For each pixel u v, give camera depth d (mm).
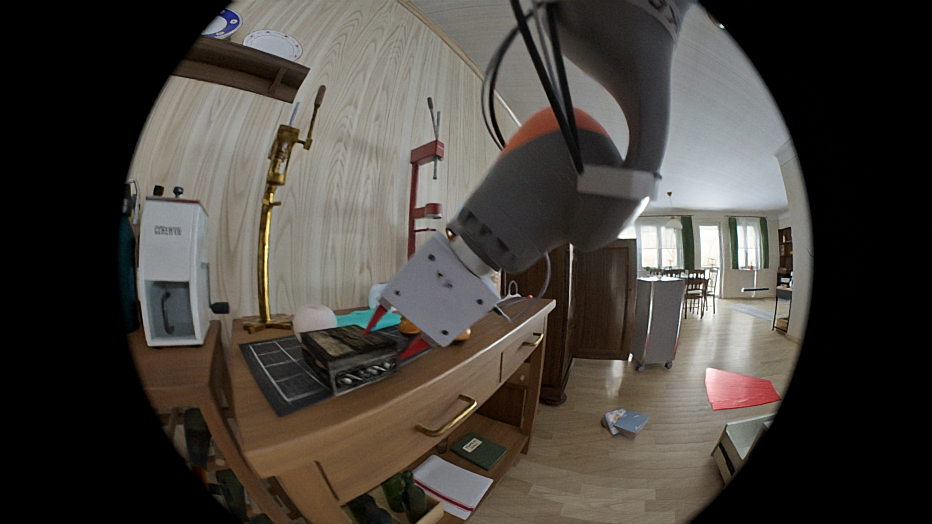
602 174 140
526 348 662
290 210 486
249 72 270
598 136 157
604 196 148
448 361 310
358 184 672
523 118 1981
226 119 275
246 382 152
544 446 880
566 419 1091
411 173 792
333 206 601
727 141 1173
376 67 661
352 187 653
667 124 107
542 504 497
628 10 58
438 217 731
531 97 1635
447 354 337
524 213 183
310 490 110
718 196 2684
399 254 831
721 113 878
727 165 1595
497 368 488
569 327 1459
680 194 3219
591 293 1717
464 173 1210
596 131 159
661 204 4097
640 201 144
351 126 622
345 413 161
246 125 332
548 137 168
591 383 1485
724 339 1450
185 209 154
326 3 367
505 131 1765
